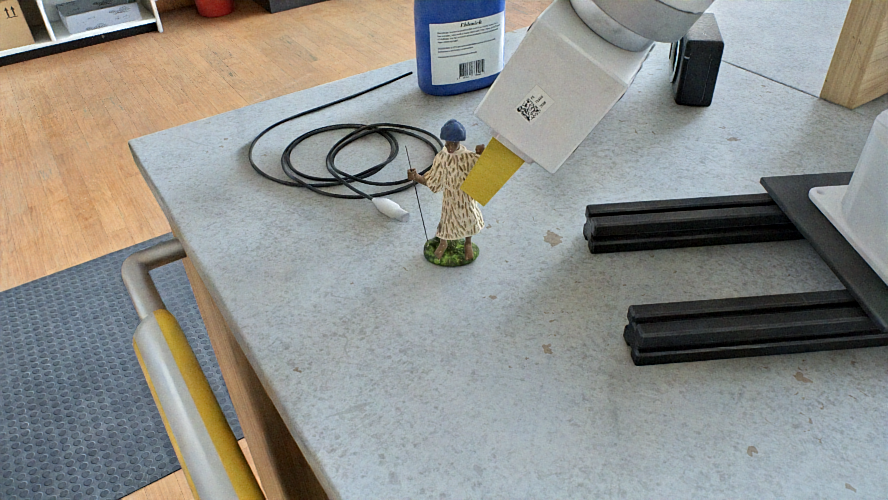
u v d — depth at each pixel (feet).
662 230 1.719
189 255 1.915
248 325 1.590
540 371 1.449
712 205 1.754
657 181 2.026
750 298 1.463
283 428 1.806
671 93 2.499
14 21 10.321
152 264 2.261
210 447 1.600
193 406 1.698
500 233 1.845
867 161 1.514
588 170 2.088
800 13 3.136
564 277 1.691
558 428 1.330
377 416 1.368
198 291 2.477
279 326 1.584
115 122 8.871
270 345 1.536
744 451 1.273
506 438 1.316
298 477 1.939
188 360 1.834
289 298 1.662
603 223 1.698
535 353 1.491
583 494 1.214
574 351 1.491
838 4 3.222
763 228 1.758
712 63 2.289
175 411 1.720
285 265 1.765
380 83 2.650
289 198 2.018
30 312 5.932
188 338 5.615
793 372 1.422
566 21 1.159
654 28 1.120
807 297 1.459
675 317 1.443
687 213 1.721
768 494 1.200
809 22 3.040
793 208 1.690
